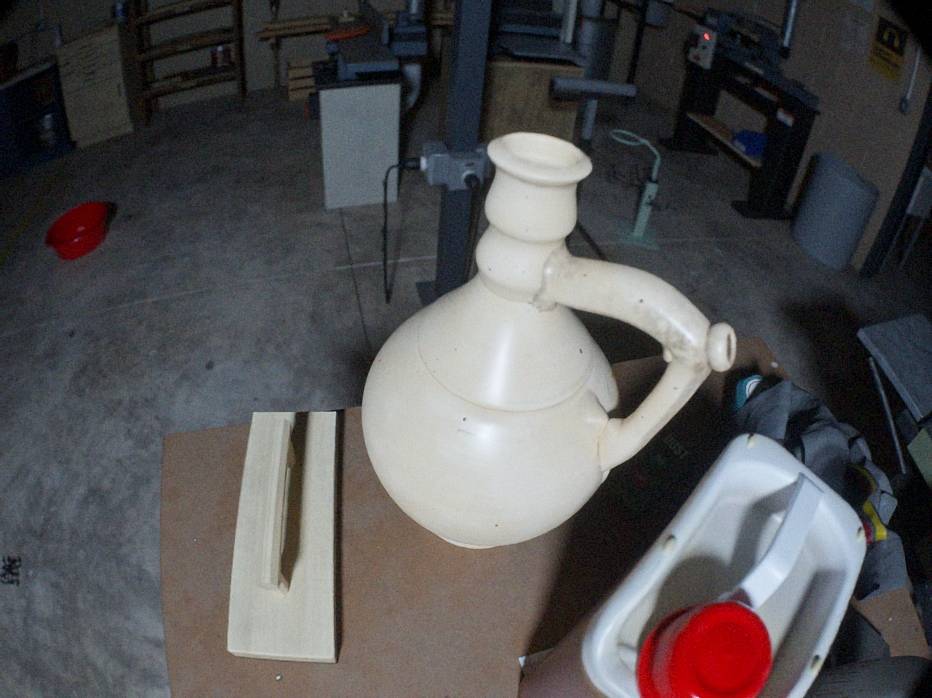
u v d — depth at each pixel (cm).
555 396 27.8
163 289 189.8
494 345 27.1
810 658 15.4
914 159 181.1
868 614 34.0
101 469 132.0
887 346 73.6
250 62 349.8
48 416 141.7
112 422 144.3
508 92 209.7
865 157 221.5
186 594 34.9
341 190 227.6
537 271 24.8
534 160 24.3
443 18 334.8
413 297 193.8
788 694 14.5
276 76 359.4
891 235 225.4
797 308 213.5
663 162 309.4
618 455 28.5
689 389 23.3
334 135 206.8
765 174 257.9
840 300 225.1
